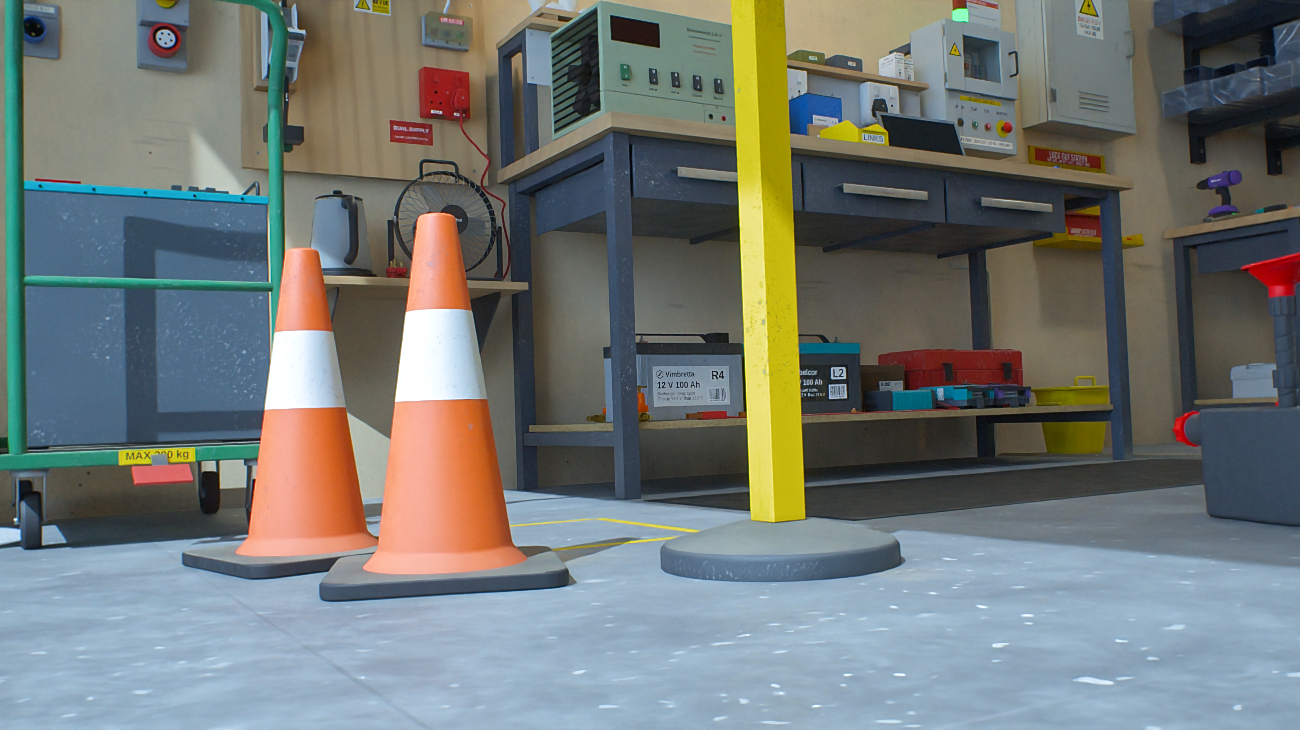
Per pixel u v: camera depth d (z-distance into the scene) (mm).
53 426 1936
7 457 1786
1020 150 4337
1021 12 4338
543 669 858
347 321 2953
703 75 2826
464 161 3093
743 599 1149
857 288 3870
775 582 1256
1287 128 4977
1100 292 4540
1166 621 954
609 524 2006
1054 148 4429
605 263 3363
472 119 3112
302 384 1566
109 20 2691
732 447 3566
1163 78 4836
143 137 2717
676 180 2700
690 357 2913
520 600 1192
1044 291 4365
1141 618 971
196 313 2067
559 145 2816
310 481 1545
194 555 1561
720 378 2960
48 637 1061
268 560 1459
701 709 726
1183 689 729
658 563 1453
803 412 3071
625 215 2631
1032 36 4293
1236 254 4513
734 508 2220
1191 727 644
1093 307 4512
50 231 1949
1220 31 4774
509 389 3181
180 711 764
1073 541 1523
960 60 3757
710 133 2723
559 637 982
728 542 1320
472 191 3154
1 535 1951
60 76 2629
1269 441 1615
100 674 890
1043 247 4376
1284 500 1596
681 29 2797
